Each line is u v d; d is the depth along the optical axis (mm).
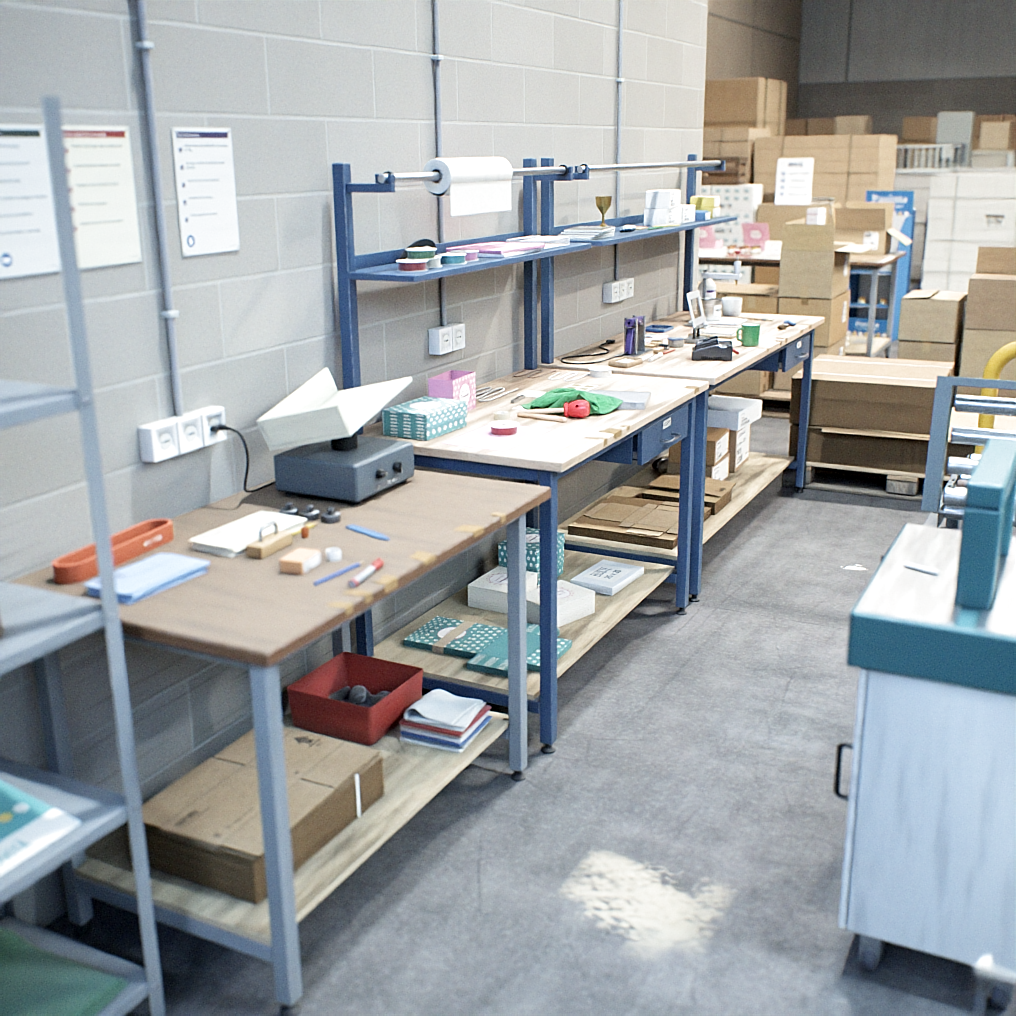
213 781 2755
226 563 2570
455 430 3550
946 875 2360
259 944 2403
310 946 2642
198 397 2958
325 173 3309
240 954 2618
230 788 2724
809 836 3041
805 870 2898
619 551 4714
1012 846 2281
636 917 2727
